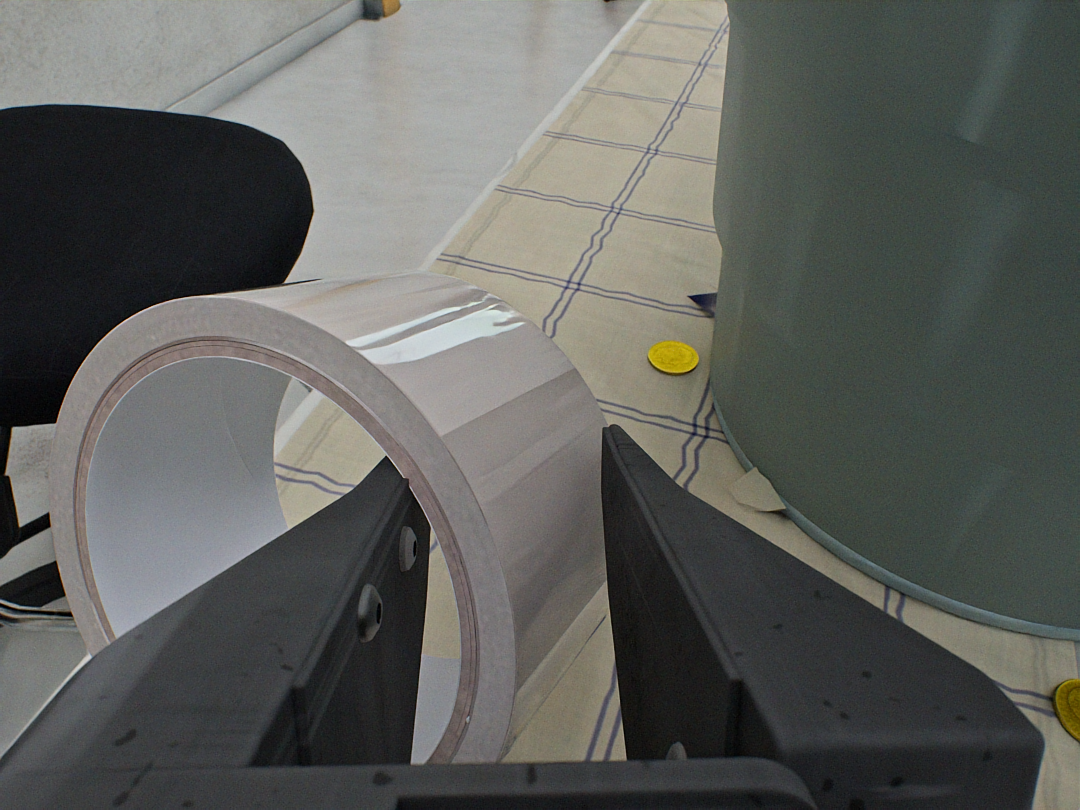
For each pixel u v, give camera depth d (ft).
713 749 0.237
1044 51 0.465
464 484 0.349
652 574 0.312
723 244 0.871
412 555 0.346
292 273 5.665
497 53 8.752
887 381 0.697
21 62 5.716
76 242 2.250
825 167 0.651
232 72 7.706
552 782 0.181
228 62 7.668
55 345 1.897
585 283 1.293
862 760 0.195
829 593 0.261
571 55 8.738
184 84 7.214
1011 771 0.197
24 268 2.152
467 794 0.177
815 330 0.739
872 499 0.812
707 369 1.142
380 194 6.489
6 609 2.563
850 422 0.780
